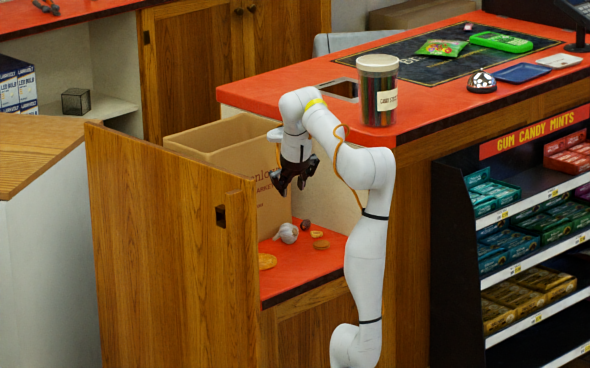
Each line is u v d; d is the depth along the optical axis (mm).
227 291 3789
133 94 5605
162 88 5612
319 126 3532
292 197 4219
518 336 4518
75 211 4400
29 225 4125
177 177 3814
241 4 5782
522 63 4450
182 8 5581
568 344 4463
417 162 4062
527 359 4382
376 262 3447
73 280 4426
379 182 3404
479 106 4148
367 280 3451
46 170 4198
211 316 3865
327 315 3958
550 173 4363
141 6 5420
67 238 4363
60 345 4377
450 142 4130
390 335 4150
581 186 4553
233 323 3735
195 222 3809
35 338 4217
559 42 4682
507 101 4229
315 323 3933
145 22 5476
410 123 4005
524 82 4305
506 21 4933
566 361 4410
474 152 4205
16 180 4075
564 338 4499
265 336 3804
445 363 4256
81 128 4462
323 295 3920
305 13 6030
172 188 3841
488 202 4086
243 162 3951
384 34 5122
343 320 4007
